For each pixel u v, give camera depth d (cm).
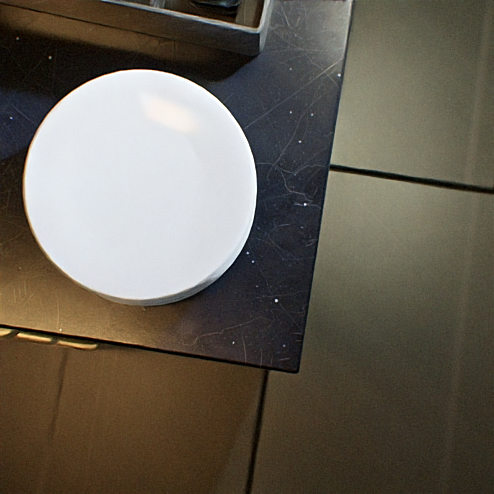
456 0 180.2
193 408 173.8
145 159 80.0
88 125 80.1
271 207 86.0
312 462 172.8
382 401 173.7
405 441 173.0
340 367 174.2
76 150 80.0
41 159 79.6
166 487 172.6
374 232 176.4
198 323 85.1
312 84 86.9
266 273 85.4
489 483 172.4
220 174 79.6
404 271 175.7
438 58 179.3
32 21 87.6
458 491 172.3
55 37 87.4
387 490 172.3
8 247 85.8
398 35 179.7
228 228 79.0
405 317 175.0
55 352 174.7
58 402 173.9
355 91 178.8
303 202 86.0
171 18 81.9
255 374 174.3
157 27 84.9
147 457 173.0
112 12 83.6
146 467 172.9
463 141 177.9
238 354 84.8
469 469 172.6
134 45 87.3
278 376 174.1
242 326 85.0
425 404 173.6
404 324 174.9
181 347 84.9
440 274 175.7
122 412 173.7
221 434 173.3
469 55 179.3
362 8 180.2
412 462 172.7
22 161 86.4
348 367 174.2
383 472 172.6
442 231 176.4
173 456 173.0
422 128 178.1
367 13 180.1
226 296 85.3
